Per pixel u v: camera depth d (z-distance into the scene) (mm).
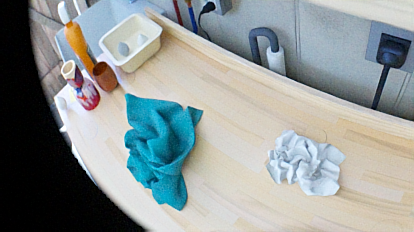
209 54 743
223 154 483
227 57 692
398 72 591
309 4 616
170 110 547
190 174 422
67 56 844
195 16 912
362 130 550
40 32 1081
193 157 462
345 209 379
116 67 663
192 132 493
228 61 702
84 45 540
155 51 737
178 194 363
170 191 349
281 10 671
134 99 551
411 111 637
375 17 222
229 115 579
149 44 701
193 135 484
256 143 517
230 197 391
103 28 1123
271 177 433
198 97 616
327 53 670
